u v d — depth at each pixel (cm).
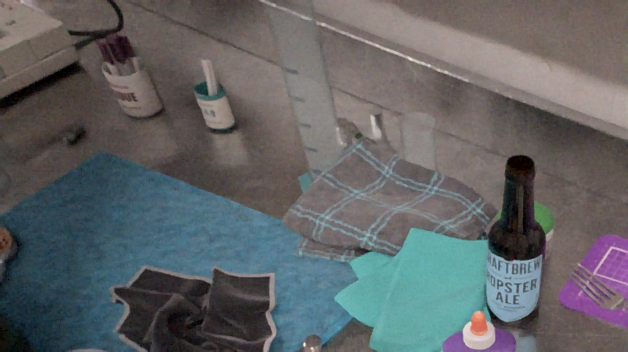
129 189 101.1
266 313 89.2
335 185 94.2
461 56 101.4
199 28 121.8
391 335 85.6
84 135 107.7
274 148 107.0
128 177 102.4
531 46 94.5
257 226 97.6
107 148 106.3
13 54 108.9
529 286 83.2
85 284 91.6
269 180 103.2
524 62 96.8
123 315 88.8
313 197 93.0
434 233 88.7
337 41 107.7
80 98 112.3
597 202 101.5
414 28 102.3
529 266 80.4
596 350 87.2
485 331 73.0
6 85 110.1
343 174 95.1
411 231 88.2
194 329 87.7
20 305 89.7
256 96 113.5
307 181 102.4
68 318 88.6
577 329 89.0
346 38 106.3
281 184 102.8
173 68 116.9
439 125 109.0
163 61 117.8
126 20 123.5
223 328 86.2
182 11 121.0
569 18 89.1
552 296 91.9
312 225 91.0
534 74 97.3
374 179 95.7
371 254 92.4
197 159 105.4
